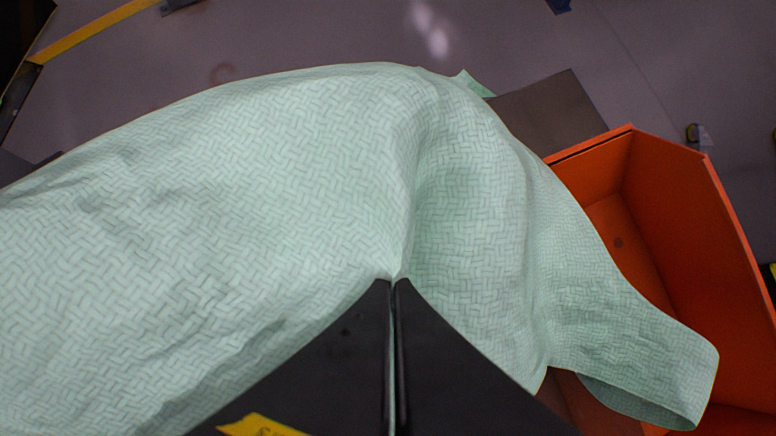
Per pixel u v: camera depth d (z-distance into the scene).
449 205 0.192
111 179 0.134
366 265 0.151
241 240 0.141
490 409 0.076
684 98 1.508
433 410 0.075
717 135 1.477
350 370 0.088
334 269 0.152
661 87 1.514
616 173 0.380
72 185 0.128
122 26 1.523
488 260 0.186
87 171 0.135
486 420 0.072
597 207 0.398
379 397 0.081
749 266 0.264
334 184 0.160
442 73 1.492
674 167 0.316
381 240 0.153
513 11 1.565
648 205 0.365
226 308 0.132
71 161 0.140
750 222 1.399
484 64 1.505
